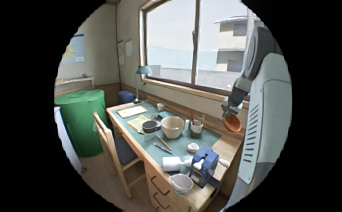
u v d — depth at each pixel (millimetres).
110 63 2060
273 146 84
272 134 89
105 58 1966
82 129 1172
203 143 677
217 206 829
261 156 89
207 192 387
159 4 1078
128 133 755
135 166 1277
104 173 1129
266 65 122
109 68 2073
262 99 114
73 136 1154
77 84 1729
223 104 547
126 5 1490
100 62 1922
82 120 1149
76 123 1115
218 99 782
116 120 921
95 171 1140
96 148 1354
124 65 1961
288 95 95
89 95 1272
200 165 378
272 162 78
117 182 1047
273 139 87
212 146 651
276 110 96
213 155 412
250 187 81
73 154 949
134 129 805
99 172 1128
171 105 1190
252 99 152
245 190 87
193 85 969
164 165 459
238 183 116
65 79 1555
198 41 839
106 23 1778
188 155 582
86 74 1679
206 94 845
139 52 1448
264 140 93
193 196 374
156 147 635
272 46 120
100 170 1158
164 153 593
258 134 104
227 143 674
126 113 1034
